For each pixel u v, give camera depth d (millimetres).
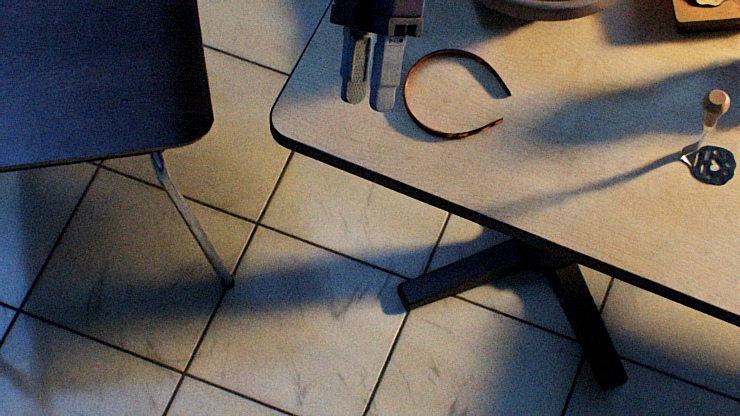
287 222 2737
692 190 1952
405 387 2606
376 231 2735
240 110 2836
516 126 1986
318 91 2000
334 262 2705
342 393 2597
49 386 2587
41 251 2697
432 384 2610
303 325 2650
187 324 2644
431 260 2713
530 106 2000
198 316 2652
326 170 2786
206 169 2780
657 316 2679
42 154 2274
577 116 1995
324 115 1984
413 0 1642
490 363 2630
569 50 2040
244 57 2888
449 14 2060
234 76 2869
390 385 2606
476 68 2023
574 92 2011
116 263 2691
